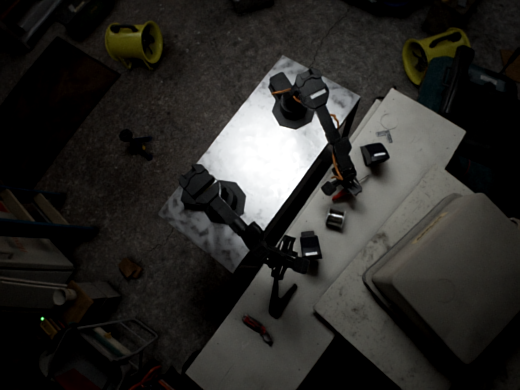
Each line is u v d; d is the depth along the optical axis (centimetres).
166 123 269.1
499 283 86.8
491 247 89.6
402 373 105.7
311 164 137.6
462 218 93.0
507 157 150.6
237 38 281.9
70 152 276.0
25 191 226.2
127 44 255.0
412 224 118.1
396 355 107.6
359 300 114.0
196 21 293.9
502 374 104.5
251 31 282.0
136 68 289.1
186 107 270.4
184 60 283.5
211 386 117.9
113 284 240.0
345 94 143.8
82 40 310.4
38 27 312.6
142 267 240.3
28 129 290.2
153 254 241.7
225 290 228.0
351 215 127.3
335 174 121.0
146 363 221.9
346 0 278.0
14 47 327.8
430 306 88.2
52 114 289.9
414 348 107.3
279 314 121.5
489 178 161.7
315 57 266.3
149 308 231.8
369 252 117.7
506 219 90.9
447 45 211.4
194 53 284.1
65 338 175.8
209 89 271.9
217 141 146.3
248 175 140.2
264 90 149.8
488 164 163.3
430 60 196.4
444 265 90.4
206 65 278.8
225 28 286.8
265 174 139.3
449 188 119.5
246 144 144.0
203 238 135.7
